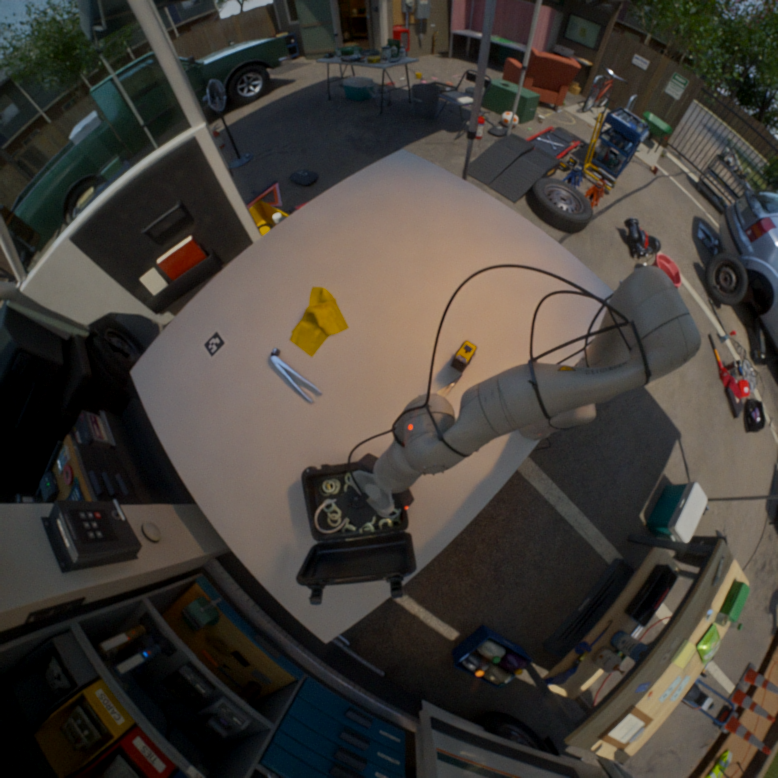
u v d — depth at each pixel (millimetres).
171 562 706
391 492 523
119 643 362
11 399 601
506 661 1128
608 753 389
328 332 993
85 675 192
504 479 864
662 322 215
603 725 470
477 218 1147
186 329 1028
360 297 1041
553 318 1013
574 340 280
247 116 3073
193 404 941
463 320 1011
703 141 4071
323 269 1079
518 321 1009
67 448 745
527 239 1117
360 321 1015
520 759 542
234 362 982
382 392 946
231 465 883
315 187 2365
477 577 1504
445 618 1429
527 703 1135
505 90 2442
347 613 748
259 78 2934
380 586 778
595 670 984
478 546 1561
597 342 361
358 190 1206
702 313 2002
